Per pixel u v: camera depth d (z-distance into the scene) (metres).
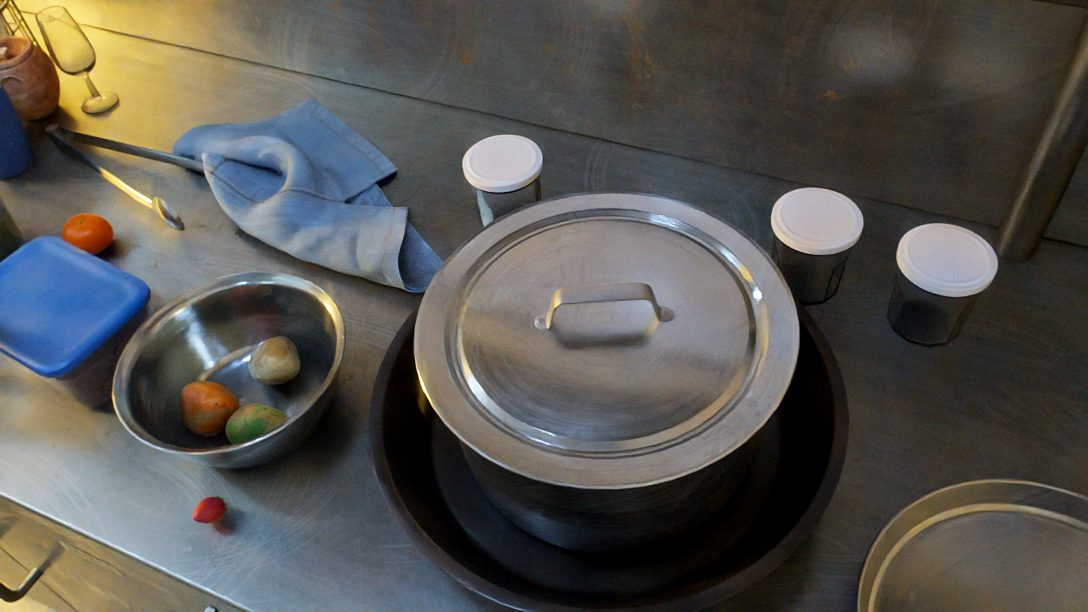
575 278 0.722
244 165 1.058
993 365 0.824
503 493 0.687
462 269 0.738
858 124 0.921
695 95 0.980
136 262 0.996
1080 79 0.751
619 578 0.710
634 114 1.035
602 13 0.953
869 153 0.941
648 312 0.692
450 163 1.076
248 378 0.873
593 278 0.720
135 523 0.774
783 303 0.690
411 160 1.085
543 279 0.723
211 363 0.874
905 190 0.955
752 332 0.675
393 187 1.053
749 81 0.938
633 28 0.951
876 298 0.888
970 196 0.927
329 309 0.821
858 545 0.716
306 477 0.794
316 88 1.202
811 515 0.670
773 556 0.650
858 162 0.955
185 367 0.855
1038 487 0.714
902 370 0.828
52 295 0.852
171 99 1.208
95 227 0.989
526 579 0.712
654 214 0.768
